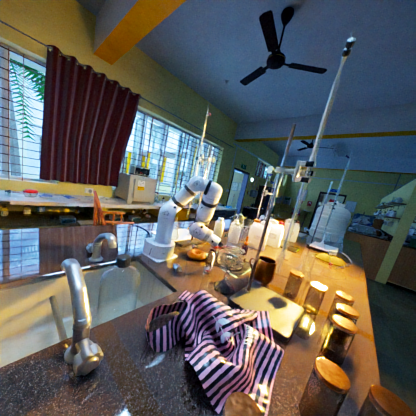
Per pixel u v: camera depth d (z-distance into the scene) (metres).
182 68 3.187
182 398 0.309
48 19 2.119
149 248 0.818
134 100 2.943
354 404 0.351
